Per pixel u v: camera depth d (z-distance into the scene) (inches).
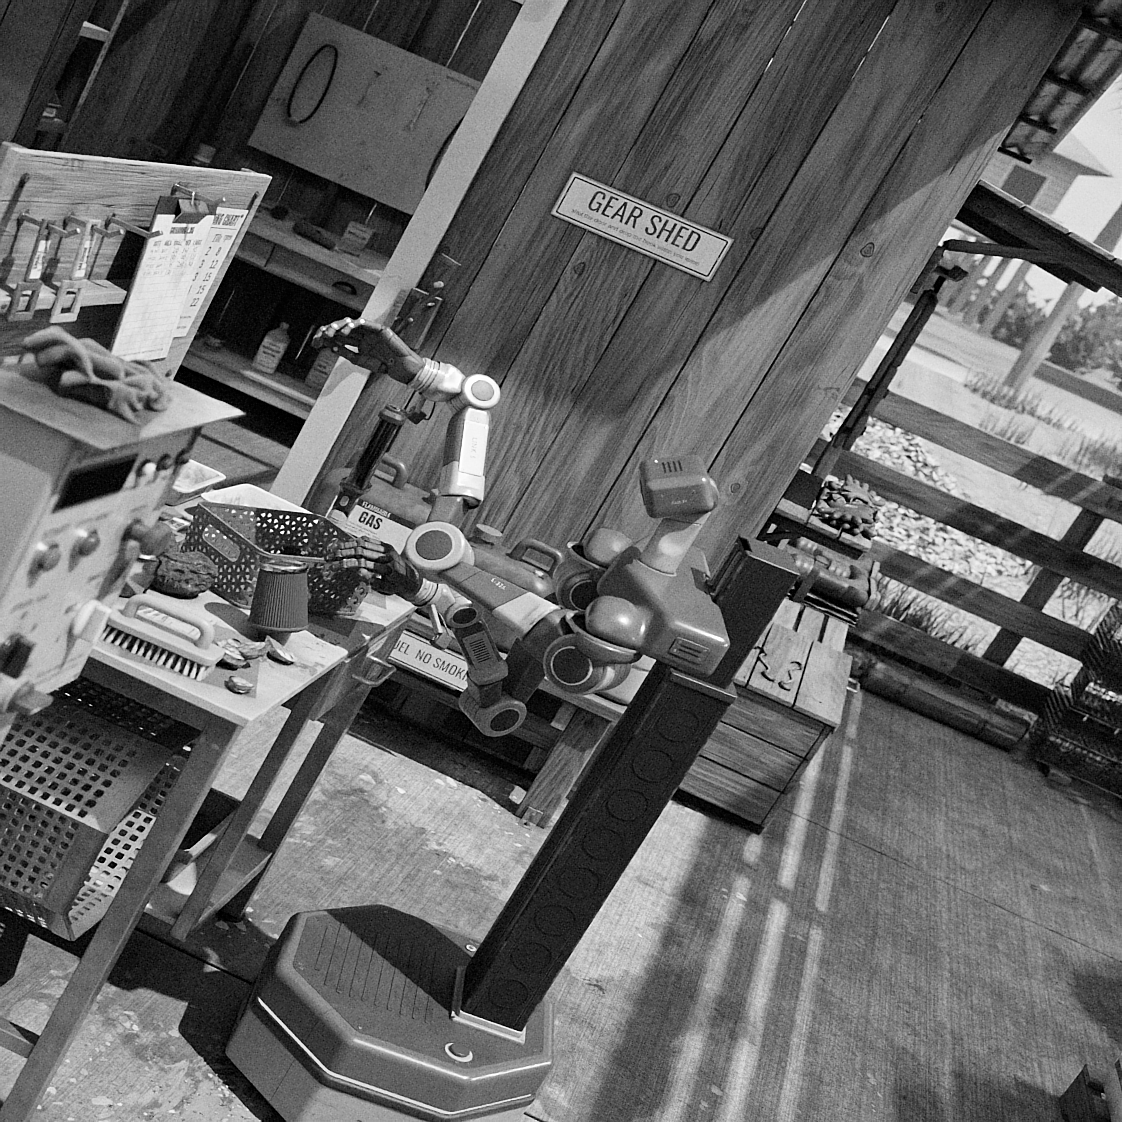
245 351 287.33
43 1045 100.38
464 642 114.51
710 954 163.04
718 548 175.73
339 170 284.55
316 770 130.59
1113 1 171.07
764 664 200.31
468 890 155.73
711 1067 143.00
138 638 94.74
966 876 212.04
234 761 161.63
